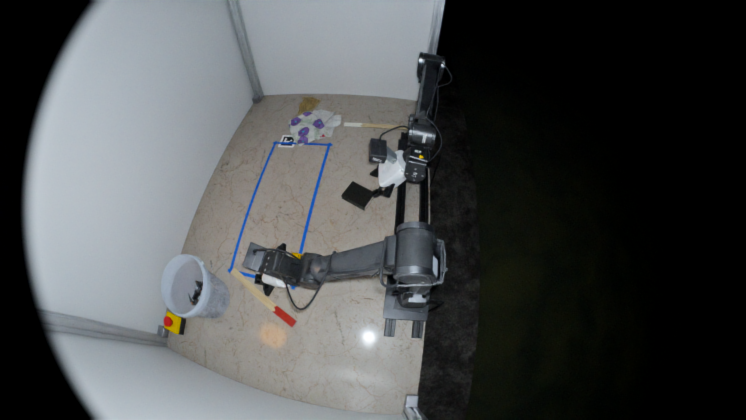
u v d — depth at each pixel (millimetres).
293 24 907
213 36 742
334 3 811
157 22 427
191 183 868
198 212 917
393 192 972
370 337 713
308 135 1101
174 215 774
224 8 722
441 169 2013
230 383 558
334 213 925
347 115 1192
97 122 347
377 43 990
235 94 1069
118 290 461
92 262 369
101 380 188
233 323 709
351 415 542
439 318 1445
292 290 782
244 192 967
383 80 1179
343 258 468
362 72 1148
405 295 614
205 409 312
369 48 1019
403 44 978
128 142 486
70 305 275
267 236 874
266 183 989
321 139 1108
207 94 848
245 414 371
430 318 1447
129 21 327
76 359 187
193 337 662
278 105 1248
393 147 1087
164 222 715
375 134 1125
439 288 1543
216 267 805
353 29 932
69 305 272
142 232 595
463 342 1358
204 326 689
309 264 537
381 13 846
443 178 1968
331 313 749
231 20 810
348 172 1016
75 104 264
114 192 456
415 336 687
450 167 2026
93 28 236
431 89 655
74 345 218
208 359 629
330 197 958
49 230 237
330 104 1238
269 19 870
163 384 323
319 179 998
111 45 307
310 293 779
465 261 1631
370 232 890
